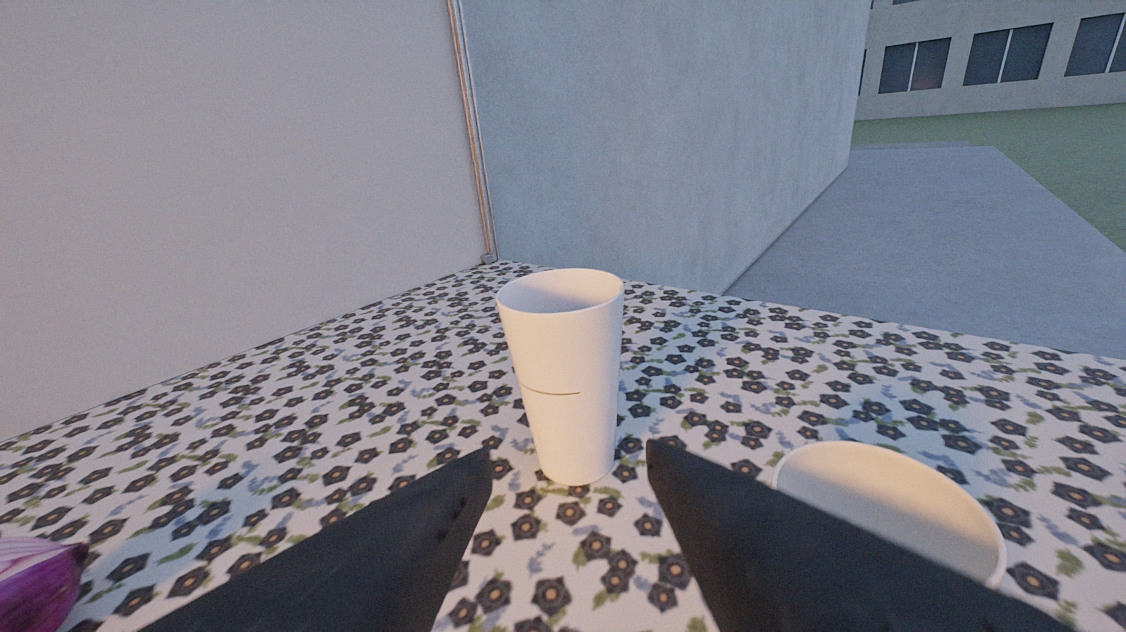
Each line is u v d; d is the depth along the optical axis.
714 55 2.058
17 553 0.262
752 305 0.611
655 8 1.565
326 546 0.067
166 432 0.449
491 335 0.595
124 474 0.394
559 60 1.202
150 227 0.518
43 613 0.243
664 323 0.583
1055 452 0.326
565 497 0.327
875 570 0.052
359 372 0.531
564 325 0.269
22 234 0.446
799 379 0.439
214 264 0.572
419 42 0.735
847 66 5.483
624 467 0.349
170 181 0.525
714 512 0.075
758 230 3.222
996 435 0.347
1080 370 0.414
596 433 0.315
